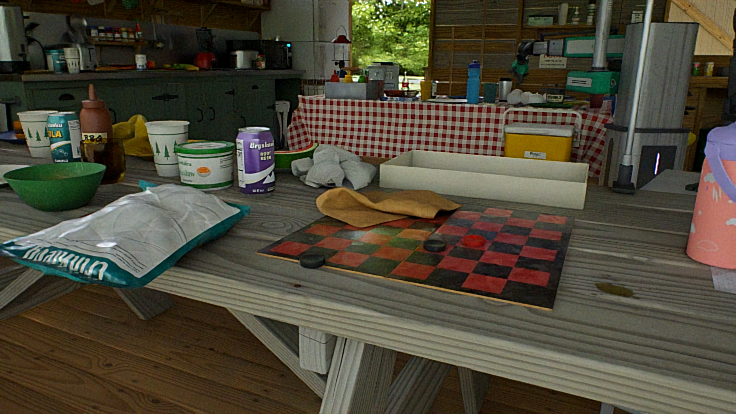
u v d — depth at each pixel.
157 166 1.095
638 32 1.969
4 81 2.943
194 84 4.078
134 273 0.522
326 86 3.319
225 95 4.425
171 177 1.088
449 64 5.630
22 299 1.443
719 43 5.563
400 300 0.535
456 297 0.543
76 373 1.678
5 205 0.867
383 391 0.705
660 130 2.014
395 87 5.446
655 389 0.411
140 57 3.632
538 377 0.451
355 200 0.863
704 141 4.419
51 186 0.792
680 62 1.971
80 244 0.538
